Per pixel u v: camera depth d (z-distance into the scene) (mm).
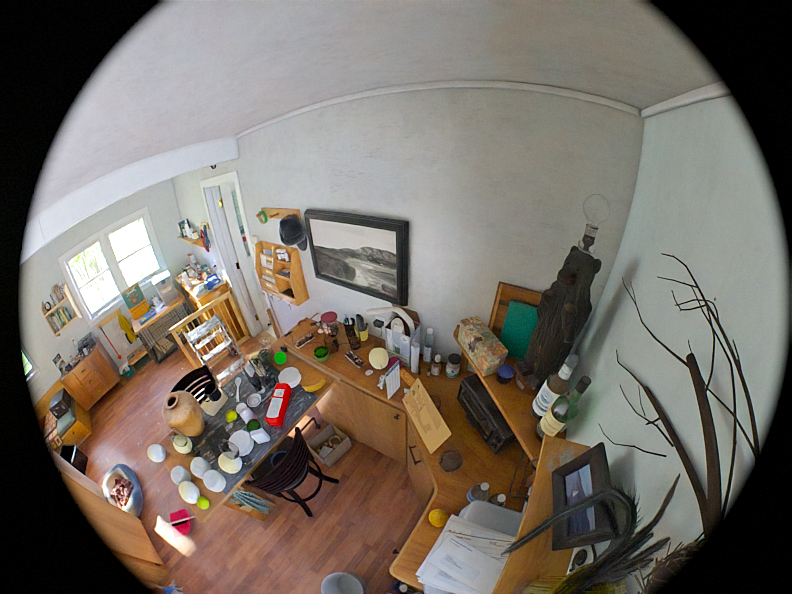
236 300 2691
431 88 703
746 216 106
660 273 386
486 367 912
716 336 162
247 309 2836
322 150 1072
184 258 2958
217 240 2236
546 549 287
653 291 410
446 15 240
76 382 1183
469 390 1029
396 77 640
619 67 238
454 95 694
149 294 2507
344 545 1189
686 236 283
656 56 130
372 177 1034
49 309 880
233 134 1238
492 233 915
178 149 970
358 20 254
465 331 1031
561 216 747
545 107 578
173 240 2704
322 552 1120
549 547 289
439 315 1255
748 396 71
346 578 966
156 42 100
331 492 1542
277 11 173
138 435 1492
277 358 1471
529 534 288
